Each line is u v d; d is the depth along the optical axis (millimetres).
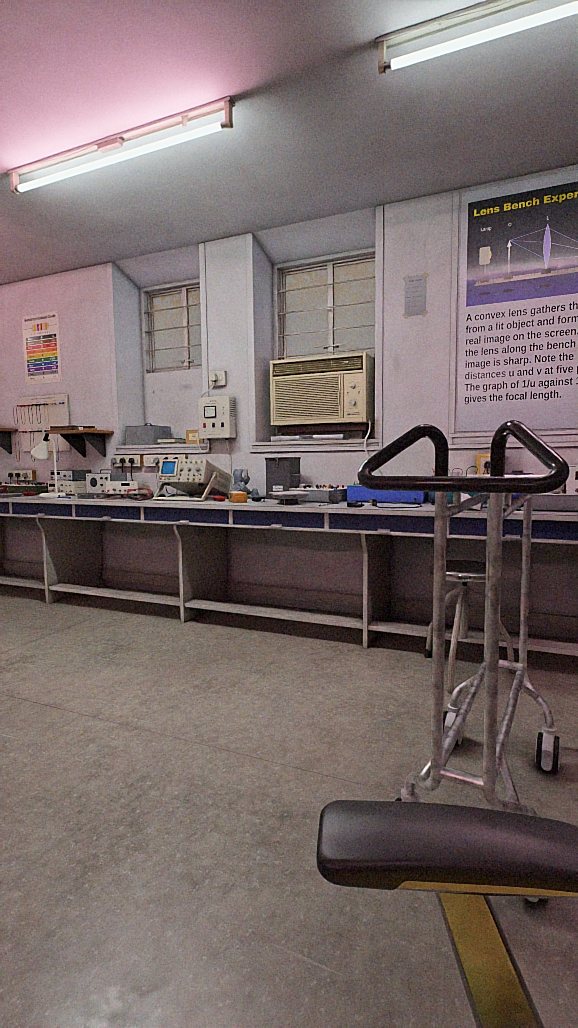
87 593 3383
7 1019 902
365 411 3140
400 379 2970
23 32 1715
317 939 1045
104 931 1068
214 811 1428
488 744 1094
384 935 1052
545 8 1646
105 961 1004
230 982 961
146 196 2793
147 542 3817
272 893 1157
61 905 1132
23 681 2284
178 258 3586
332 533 3224
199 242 3394
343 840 372
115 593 3311
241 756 1690
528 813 1140
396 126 2225
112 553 3963
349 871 352
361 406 3158
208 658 2523
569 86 1995
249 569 3488
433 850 357
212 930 1068
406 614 3083
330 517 2589
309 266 3485
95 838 1331
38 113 2115
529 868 345
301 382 3290
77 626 3032
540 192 2601
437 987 948
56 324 3974
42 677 2324
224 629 2949
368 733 1822
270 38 1751
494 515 1047
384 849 361
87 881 1196
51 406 4052
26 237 3287
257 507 2729
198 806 1449
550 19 1572
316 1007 916
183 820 1394
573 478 2473
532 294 2657
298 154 2422
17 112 2108
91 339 3852
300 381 3301
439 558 1111
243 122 2187
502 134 2289
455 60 1858
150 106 2081
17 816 1417
